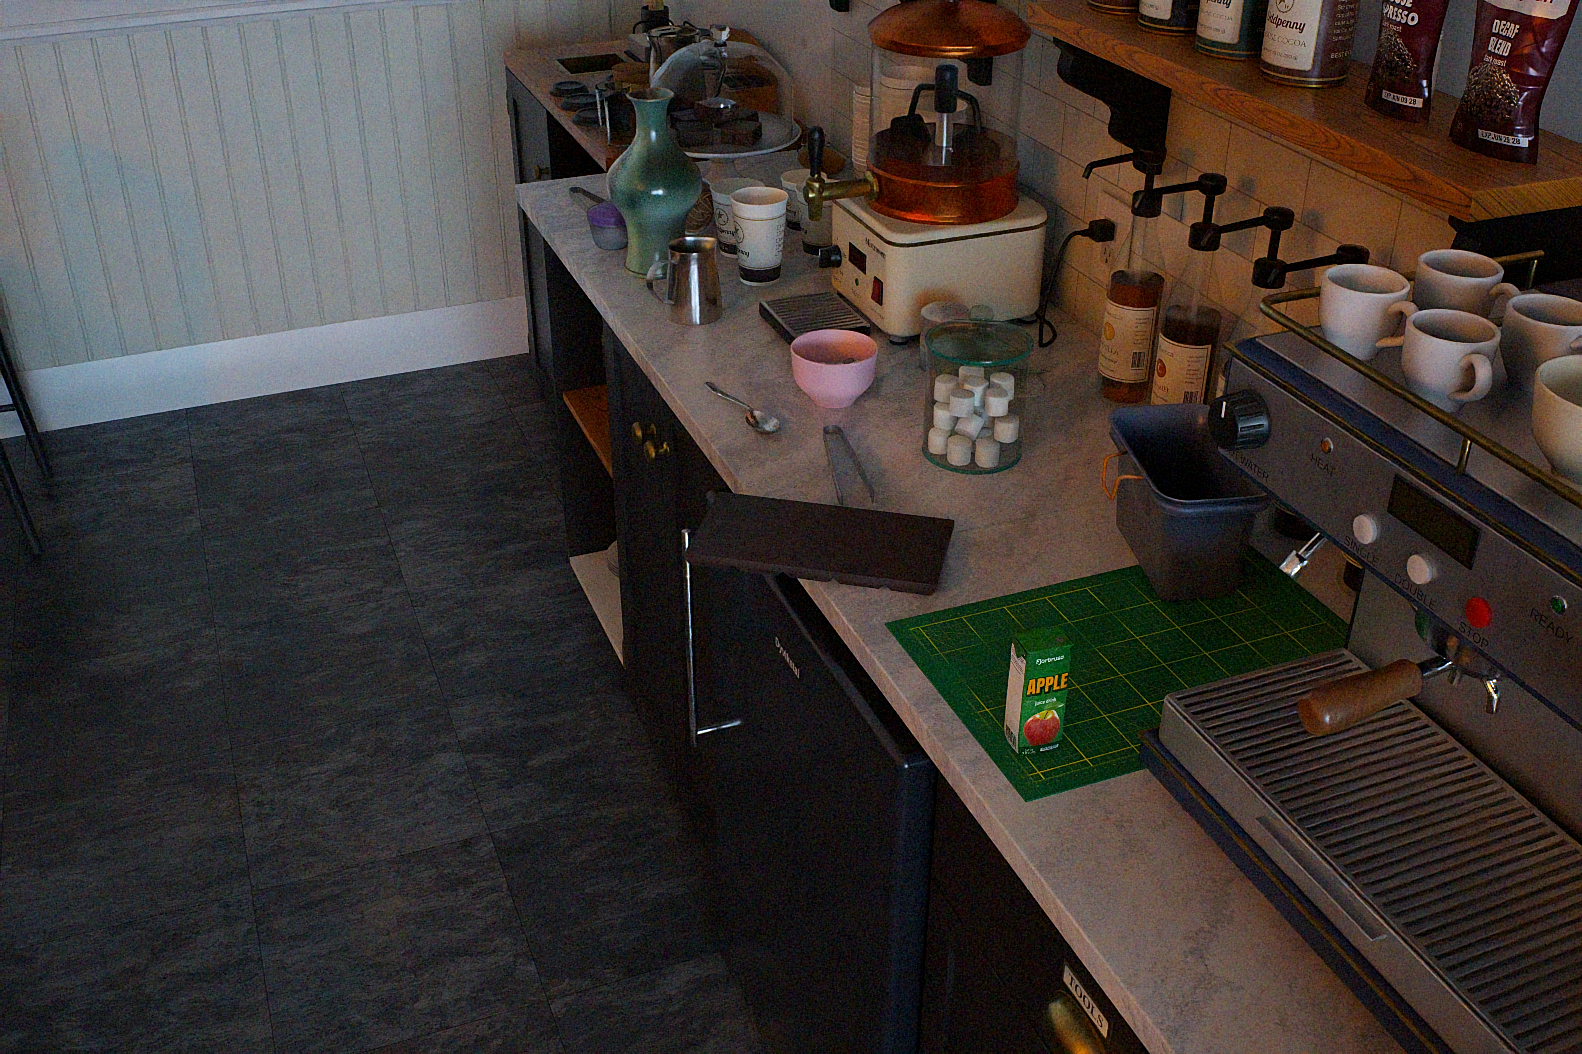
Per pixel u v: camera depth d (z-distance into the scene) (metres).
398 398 4.153
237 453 3.888
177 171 3.822
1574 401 0.985
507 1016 2.332
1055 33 1.828
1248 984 1.186
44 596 3.325
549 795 2.769
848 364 1.980
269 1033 2.300
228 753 2.868
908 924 1.620
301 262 4.051
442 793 2.773
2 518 3.613
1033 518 1.794
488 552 3.478
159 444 3.932
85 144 3.711
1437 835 1.221
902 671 1.538
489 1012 2.339
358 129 3.939
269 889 2.562
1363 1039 1.138
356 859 2.626
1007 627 1.600
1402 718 1.279
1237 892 1.271
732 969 2.322
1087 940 1.229
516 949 2.450
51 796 2.760
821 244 2.486
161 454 3.885
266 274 4.032
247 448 3.911
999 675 1.528
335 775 2.815
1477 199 1.275
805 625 1.703
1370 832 1.225
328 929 2.485
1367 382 1.086
